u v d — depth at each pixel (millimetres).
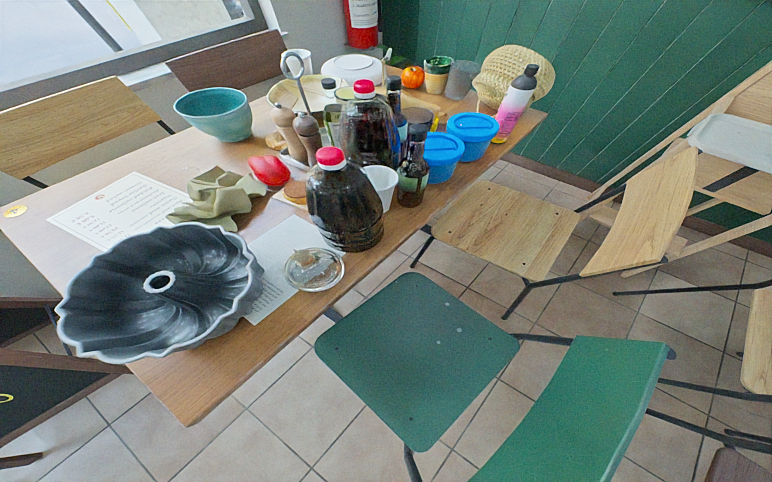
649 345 385
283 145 660
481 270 1280
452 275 1264
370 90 399
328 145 686
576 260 1313
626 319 1149
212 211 559
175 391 379
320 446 902
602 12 946
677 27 881
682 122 1076
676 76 977
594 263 589
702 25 850
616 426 330
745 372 648
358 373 642
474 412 958
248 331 427
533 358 1060
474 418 948
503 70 627
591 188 1544
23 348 1074
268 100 694
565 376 460
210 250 491
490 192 980
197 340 330
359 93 402
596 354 446
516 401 977
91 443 904
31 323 910
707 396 988
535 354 1068
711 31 851
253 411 957
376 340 685
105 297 407
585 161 1432
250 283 371
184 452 892
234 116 612
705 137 715
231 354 407
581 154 1412
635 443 909
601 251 615
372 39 1275
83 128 812
